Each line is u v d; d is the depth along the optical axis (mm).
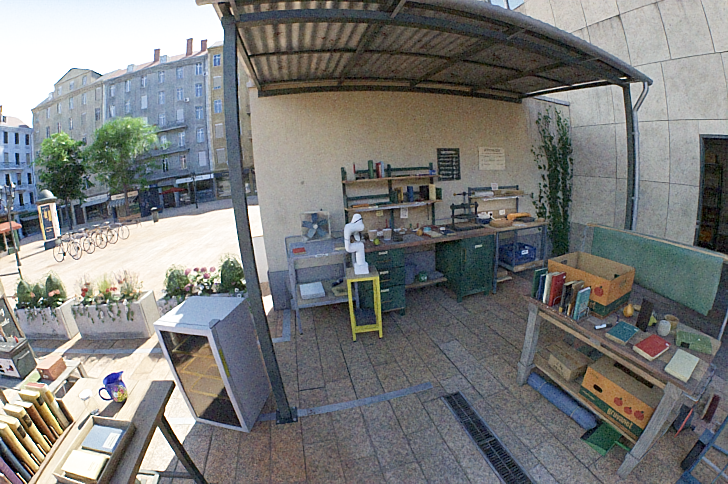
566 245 4390
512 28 1481
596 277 1298
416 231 3409
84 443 586
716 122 1510
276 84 2932
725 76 1178
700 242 3747
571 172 4162
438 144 3545
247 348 1759
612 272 1472
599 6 2577
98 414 767
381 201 3531
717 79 1304
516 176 3924
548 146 3936
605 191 3560
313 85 3057
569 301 1361
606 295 1229
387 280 2945
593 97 3372
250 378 1734
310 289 3122
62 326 2400
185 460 997
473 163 3713
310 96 3078
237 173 1373
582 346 1923
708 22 1084
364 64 2593
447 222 3798
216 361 1440
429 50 2216
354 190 3428
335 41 1934
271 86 2951
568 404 1393
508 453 1260
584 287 1388
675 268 1002
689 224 2164
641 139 2721
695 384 573
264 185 3178
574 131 3953
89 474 462
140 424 782
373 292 2983
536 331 1687
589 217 3963
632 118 1996
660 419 688
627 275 1263
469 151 3664
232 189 1383
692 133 1898
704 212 3510
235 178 1375
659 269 1121
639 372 869
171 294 2901
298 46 1952
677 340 830
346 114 3216
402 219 3588
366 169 3408
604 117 3276
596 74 1818
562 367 1527
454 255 3294
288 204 3287
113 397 839
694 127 1846
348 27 1706
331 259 3539
